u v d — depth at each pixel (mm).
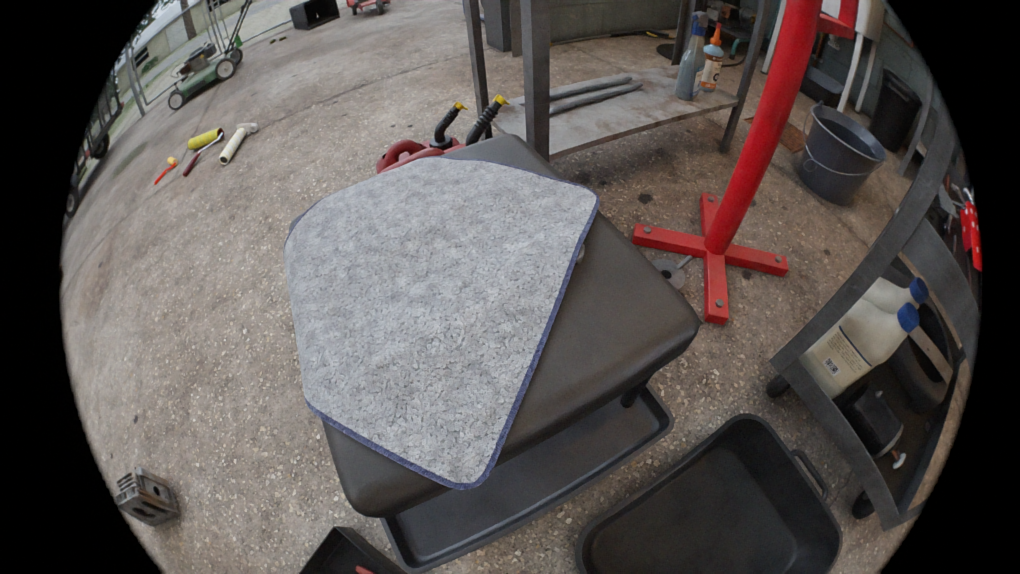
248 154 1274
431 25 2166
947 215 286
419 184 374
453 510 452
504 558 483
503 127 825
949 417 449
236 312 784
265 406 638
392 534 404
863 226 880
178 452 554
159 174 1353
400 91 1457
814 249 827
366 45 2021
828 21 371
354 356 258
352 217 353
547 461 491
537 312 278
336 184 1064
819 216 905
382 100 1416
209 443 578
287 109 1506
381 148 1169
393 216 343
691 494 519
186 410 619
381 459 221
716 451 557
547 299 282
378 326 273
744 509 489
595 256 317
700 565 444
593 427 517
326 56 1999
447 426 230
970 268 237
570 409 246
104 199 1406
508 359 258
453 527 437
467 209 345
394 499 211
